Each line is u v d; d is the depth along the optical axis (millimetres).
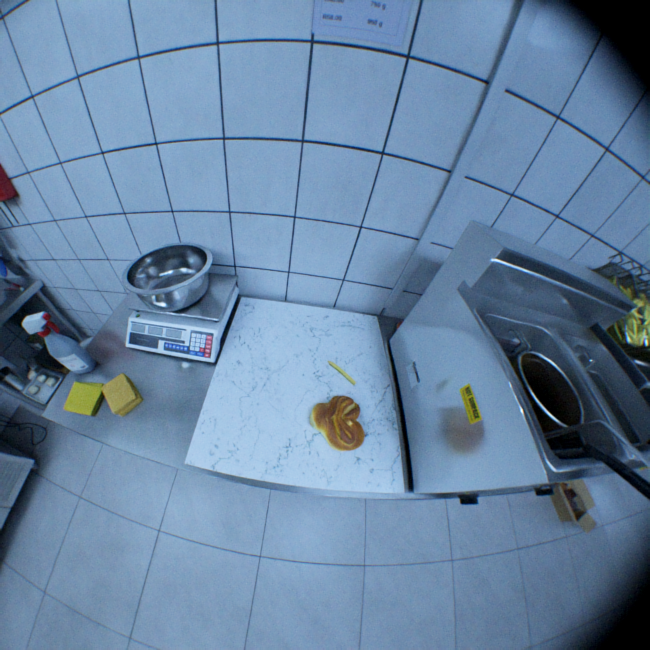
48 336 453
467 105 271
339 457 477
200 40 261
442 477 340
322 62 280
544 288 326
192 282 540
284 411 550
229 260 728
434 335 460
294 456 478
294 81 315
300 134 401
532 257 266
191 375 607
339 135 389
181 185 531
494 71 204
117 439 474
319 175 470
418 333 530
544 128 238
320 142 410
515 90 214
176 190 544
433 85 265
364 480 441
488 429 268
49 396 1120
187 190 542
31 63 245
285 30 242
